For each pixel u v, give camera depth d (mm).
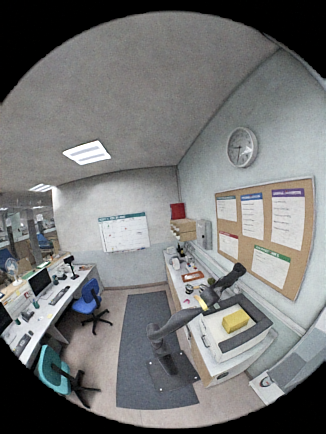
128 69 311
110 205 2304
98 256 2340
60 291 1174
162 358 530
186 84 502
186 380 531
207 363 378
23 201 1818
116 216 2336
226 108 677
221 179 1039
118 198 2323
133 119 857
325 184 206
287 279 420
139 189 2388
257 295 644
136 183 2364
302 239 352
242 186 784
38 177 1190
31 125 302
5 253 1250
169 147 1589
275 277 510
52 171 1271
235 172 829
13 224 2177
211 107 753
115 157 1612
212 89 532
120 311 1783
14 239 2103
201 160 1362
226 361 356
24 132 295
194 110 812
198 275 1466
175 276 1534
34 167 874
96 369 512
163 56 251
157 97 625
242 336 383
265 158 523
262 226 630
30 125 293
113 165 1911
